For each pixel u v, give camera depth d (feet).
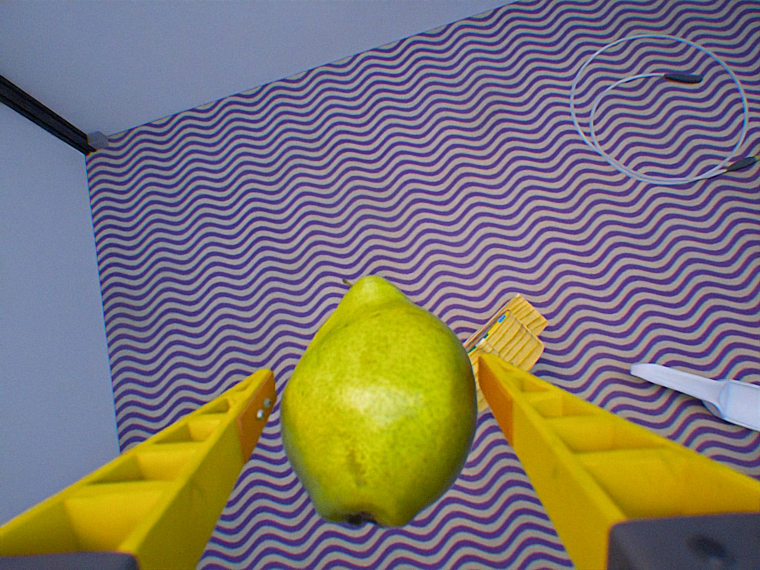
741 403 1.343
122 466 0.270
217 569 1.423
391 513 0.343
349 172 1.704
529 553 1.330
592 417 0.280
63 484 1.284
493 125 1.679
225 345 1.598
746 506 0.205
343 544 1.397
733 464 1.322
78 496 0.237
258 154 1.771
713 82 1.616
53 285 1.476
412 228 1.619
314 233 1.661
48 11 1.296
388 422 0.343
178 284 1.677
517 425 0.314
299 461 0.377
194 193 1.763
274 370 1.555
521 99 1.691
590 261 1.515
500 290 1.528
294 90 1.823
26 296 1.354
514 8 1.791
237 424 0.326
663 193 1.541
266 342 1.583
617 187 1.565
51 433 1.296
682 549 0.169
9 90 1.466
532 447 0.283
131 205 1.785
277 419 1.513
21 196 1.455
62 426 1.341
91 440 1.437
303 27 1.616
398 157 1.694
